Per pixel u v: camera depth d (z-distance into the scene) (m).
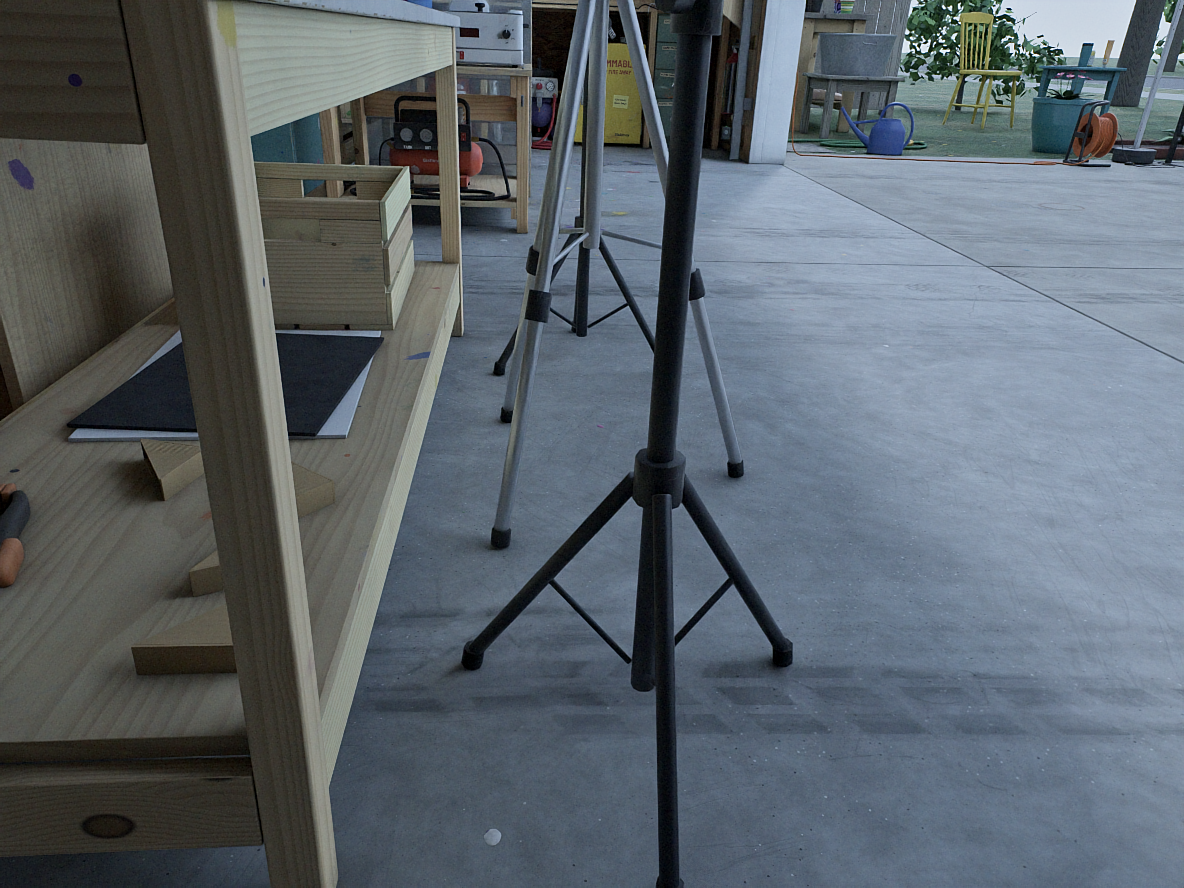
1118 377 1.801
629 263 2.580
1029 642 0.977
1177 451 1.471
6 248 1.177
